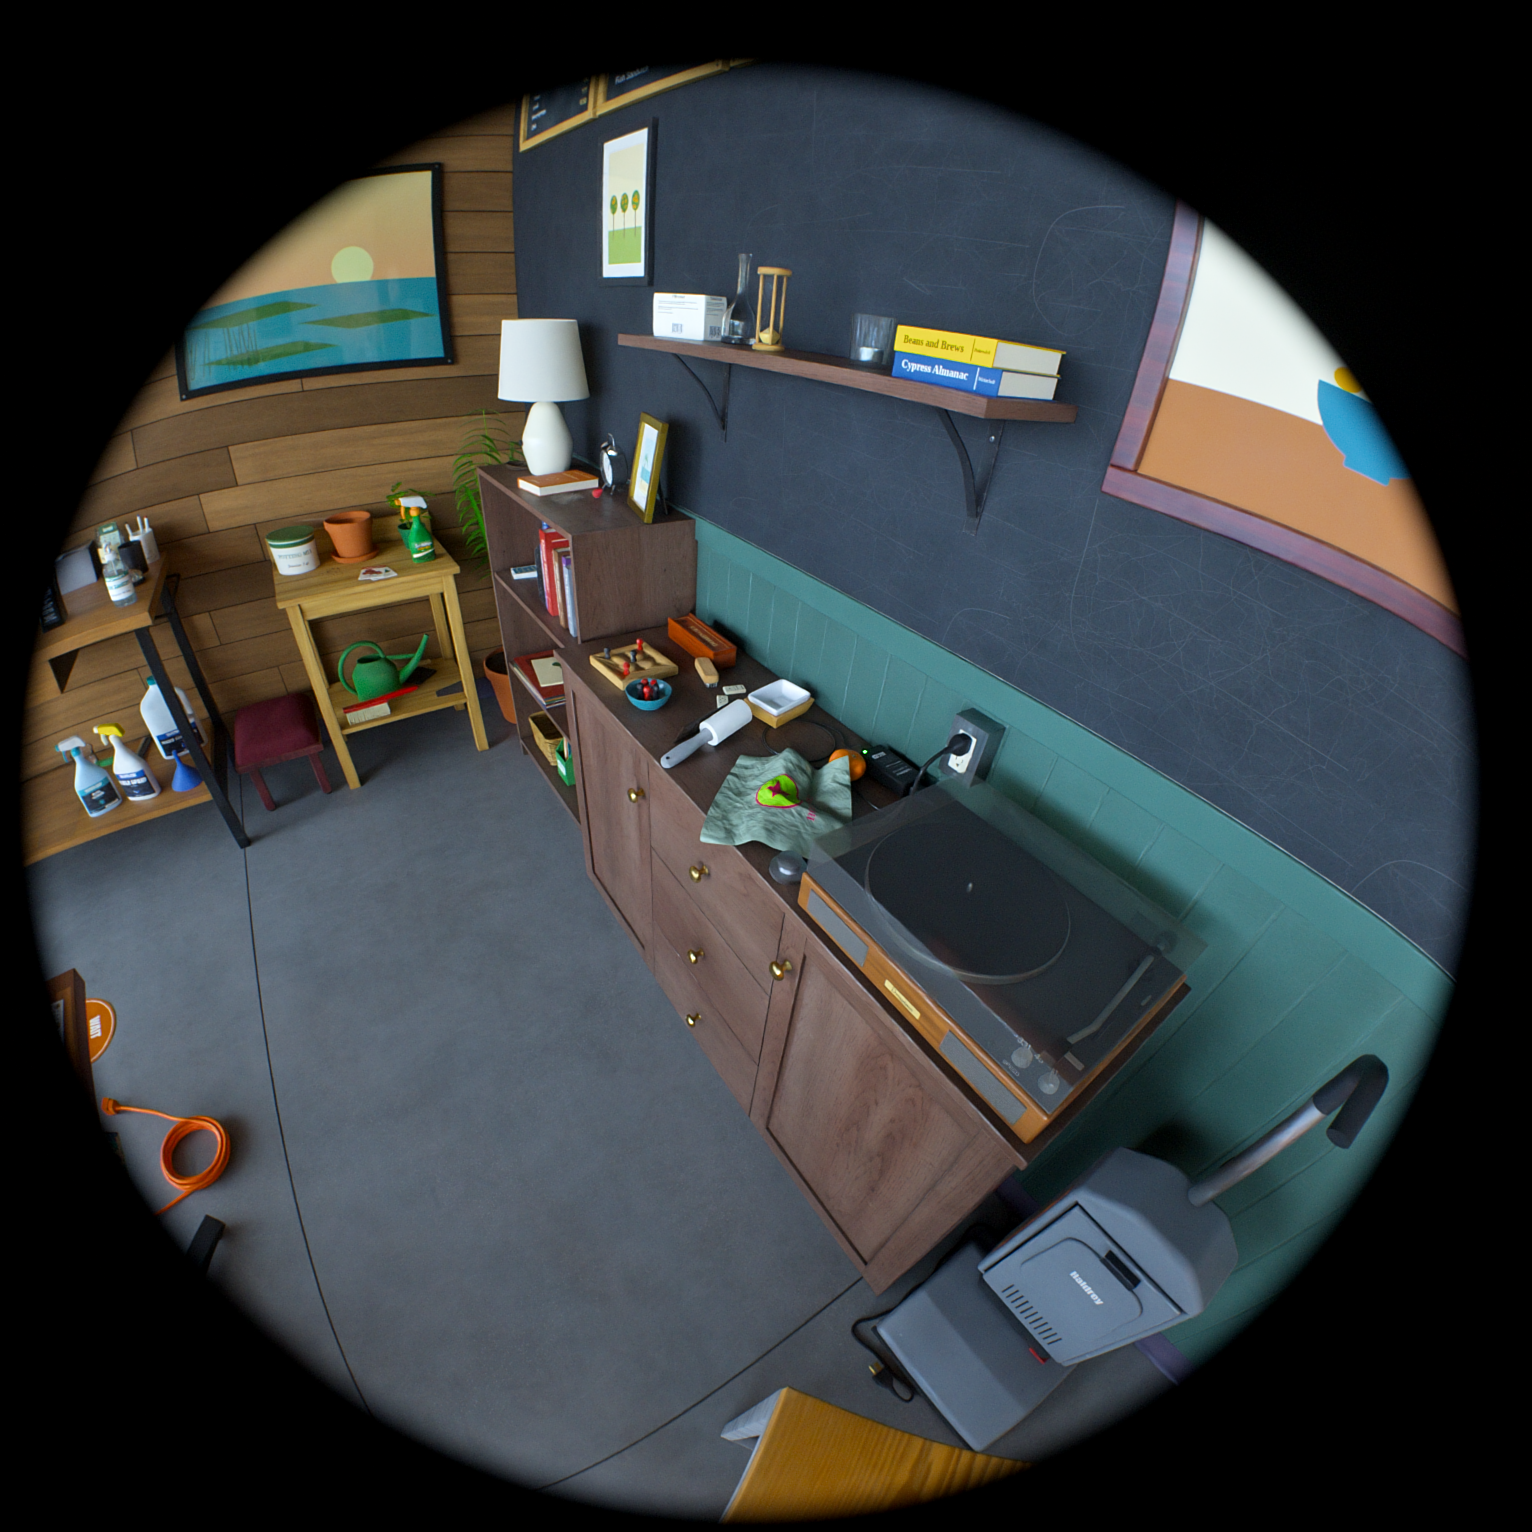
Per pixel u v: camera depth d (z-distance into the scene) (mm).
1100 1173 848
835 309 1020
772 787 1109
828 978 943
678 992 1602
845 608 1237
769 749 1263
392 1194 1306
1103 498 780
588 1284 1218
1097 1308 847
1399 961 621
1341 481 545
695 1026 1574
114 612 1501
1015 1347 1087
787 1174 1433
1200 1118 919
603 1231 1303
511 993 1747
